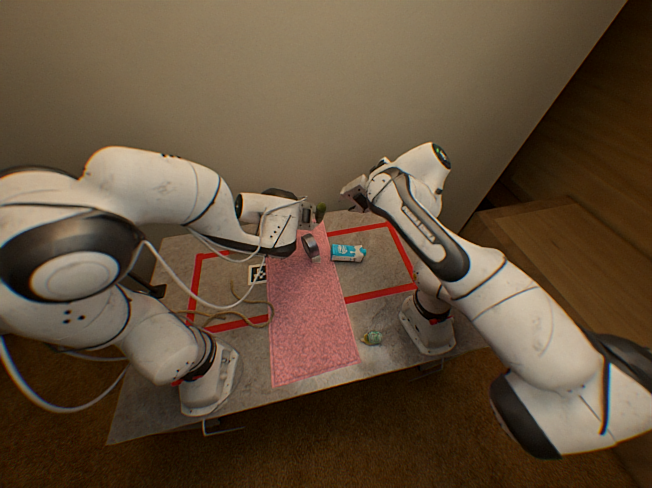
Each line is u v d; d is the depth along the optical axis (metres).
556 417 0.302
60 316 0.315
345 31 0.707
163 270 1.001
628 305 1.358
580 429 0.290
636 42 1.442
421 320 0.787
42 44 0.586
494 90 0.976
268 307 0.900
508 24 0.795
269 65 0.729
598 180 1.735
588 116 1.725
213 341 0.708
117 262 0.282
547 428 0.305
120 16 0.580
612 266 1.520
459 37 0.791
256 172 1.018
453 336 0.832
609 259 1.553
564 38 0.875
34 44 0.583
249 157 0.955
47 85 0.647
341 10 0.667
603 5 0.817
